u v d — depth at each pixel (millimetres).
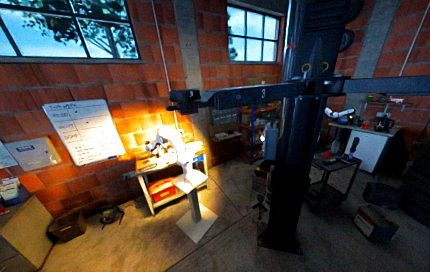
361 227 1689
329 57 785
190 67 2261
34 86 1488
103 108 1837
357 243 1602
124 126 2038
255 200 2265
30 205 1627
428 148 1668
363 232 1665
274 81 3441
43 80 1508
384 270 1370
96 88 1753
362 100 2872
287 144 1204
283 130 1029
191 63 2250
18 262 1410
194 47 2201
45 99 1556
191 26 2089
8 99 1425
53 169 1770
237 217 2003
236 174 2927
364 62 2728
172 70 2151
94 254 1671
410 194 1822
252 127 2836
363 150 2660
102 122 1876
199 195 2444
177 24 1991
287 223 1412
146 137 2249
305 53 803
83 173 1948
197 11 2089
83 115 1754
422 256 1453
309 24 730
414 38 2192
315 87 744
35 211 1666
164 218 2064
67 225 1761
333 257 1494
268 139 1148
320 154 1985
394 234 1517
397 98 2446
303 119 979
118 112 1949
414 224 1757
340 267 1413
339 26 715
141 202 2380
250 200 2271
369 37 2593
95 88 1748
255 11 2720
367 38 2617
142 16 1779
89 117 1790
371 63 2652
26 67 1424
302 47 795
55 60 1494
